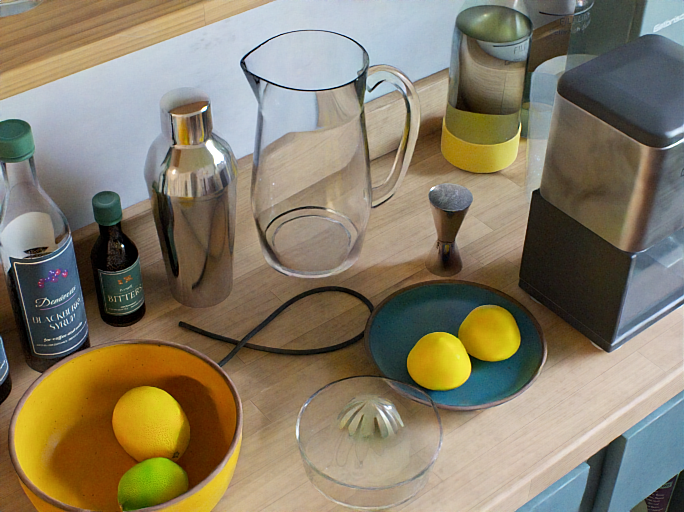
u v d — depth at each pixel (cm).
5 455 96.4
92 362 95.9
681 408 112.0
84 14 79.4
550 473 97.6
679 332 108.8
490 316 103.3
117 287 104.6
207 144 99.5
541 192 103.6
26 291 96.5
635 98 93.4
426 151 130.7
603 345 105.2
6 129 89.4
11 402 100.9
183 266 106.2
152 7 80.2
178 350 95.7
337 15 116.1
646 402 103.3
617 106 92.8
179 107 96.9
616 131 92.7
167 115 97.1
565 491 103.7
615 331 103.3
